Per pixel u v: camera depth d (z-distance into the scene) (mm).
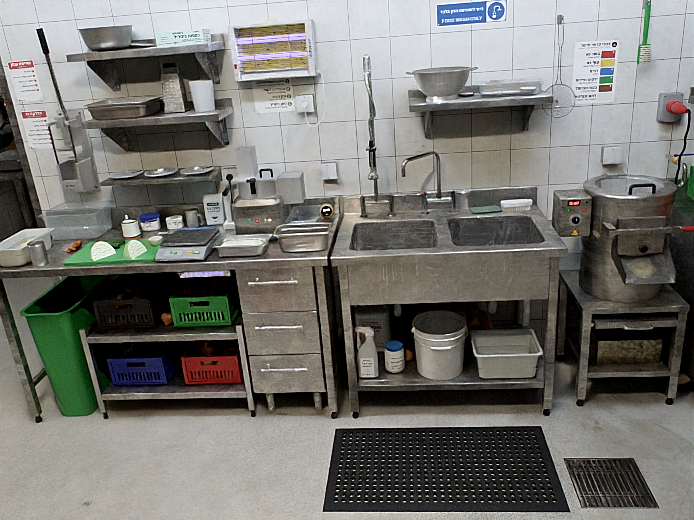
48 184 3465
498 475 2635
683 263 2973
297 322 2927
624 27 2930
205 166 3277
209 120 2969
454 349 2960
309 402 3271
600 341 2997
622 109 3067
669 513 2391
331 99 3165
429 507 2500
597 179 2976
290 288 2867
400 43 3038
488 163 3221
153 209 3443
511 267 2738
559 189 3241
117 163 3387
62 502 2699
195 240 2905
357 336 3311
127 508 2634
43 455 3019
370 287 2830
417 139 3205
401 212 3310
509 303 3505
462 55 3035
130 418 3257
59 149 3216
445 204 3295
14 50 3204
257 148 3292
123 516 2592
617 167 3174
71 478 2843
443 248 2754
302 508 2557
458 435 2909
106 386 3470
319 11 3014
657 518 2372
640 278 2684
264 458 2873
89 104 3053
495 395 3203
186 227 3350
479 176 3250
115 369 3225
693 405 3001
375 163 2983
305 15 3026
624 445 2773
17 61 3224
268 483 2713
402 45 3041
